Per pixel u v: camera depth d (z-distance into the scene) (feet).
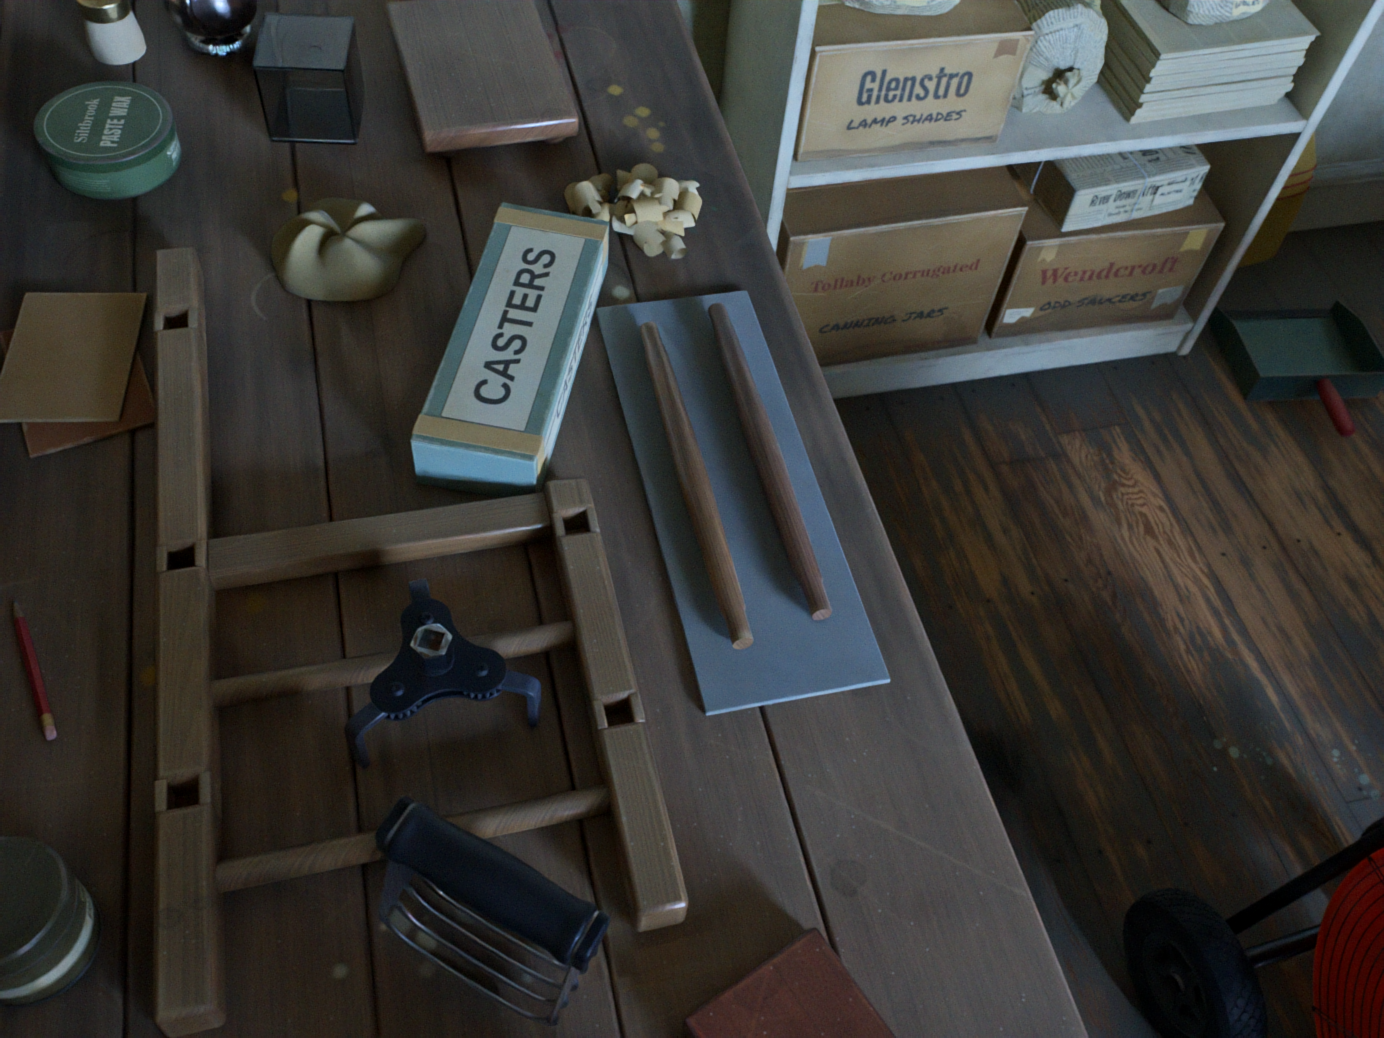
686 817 2.672
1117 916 5.618
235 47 4.022
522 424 3.043
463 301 3.495
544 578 2.991
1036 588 6.602
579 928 2.087
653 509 3.110
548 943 2.098
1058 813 5.879
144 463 3.097
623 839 2.526
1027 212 6.823
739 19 5.999
